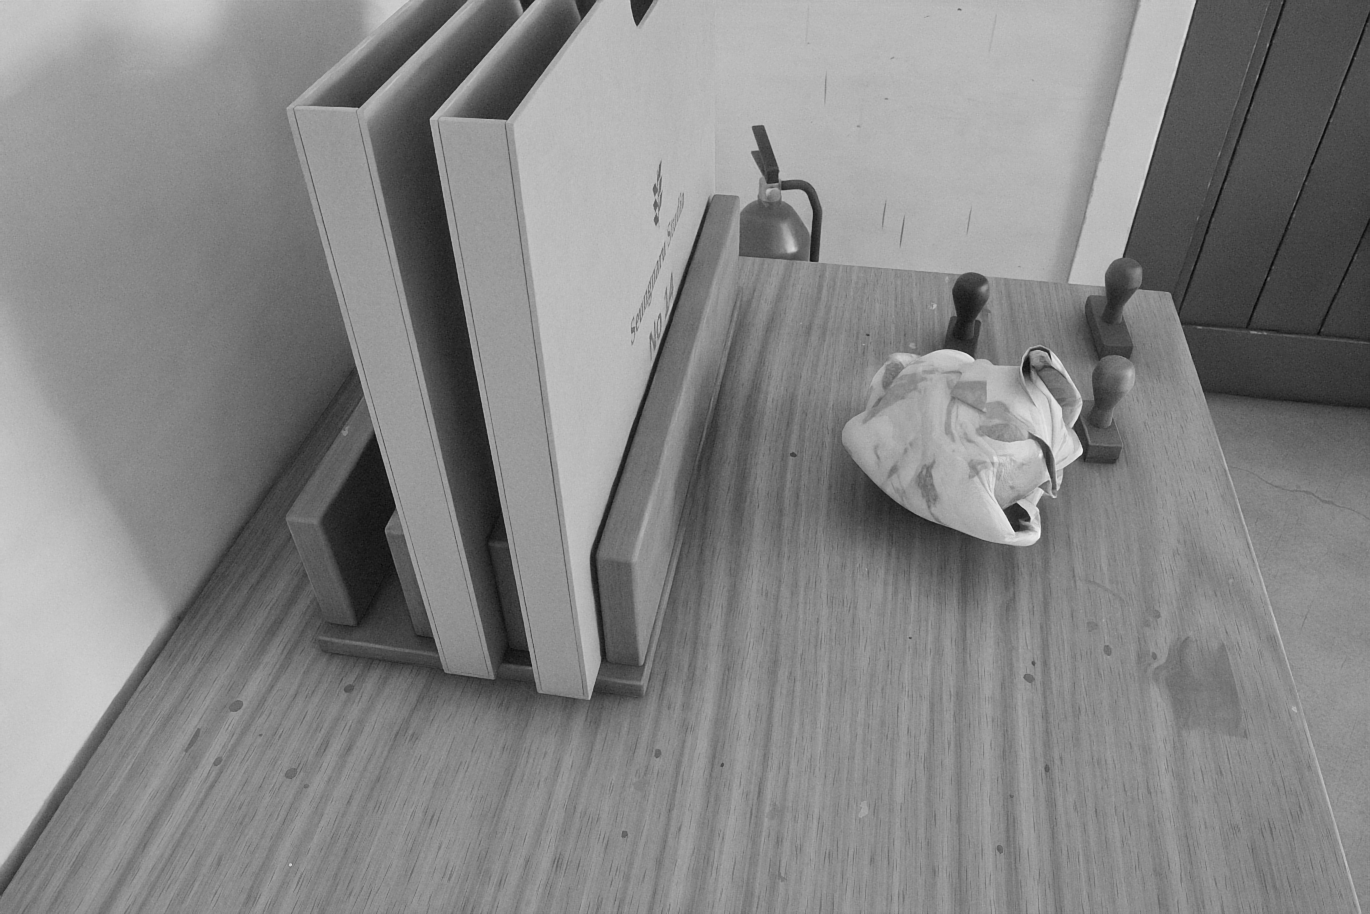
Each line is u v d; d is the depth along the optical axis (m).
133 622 0.572
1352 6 1.609
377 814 0.504
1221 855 0.478
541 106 0.351
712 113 0.745
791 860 0.483
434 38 0.387
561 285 0.401
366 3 0.760
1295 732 0.527
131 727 0.543
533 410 0.406
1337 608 1.704
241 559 0.635
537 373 0.393
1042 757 0.521
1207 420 0.719
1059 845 0.485
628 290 0.524
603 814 0.503
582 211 0.420
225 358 0.635
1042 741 0.528
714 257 0.702
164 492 0.589
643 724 0.541
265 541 0.647
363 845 0.492
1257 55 1.689
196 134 0.581
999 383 0.578
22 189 0.459
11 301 0.460
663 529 0.570
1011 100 1.808
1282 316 2.000
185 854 0.488
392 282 0.382
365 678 0.566
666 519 0.577
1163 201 1.879
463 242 0.359
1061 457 0.605
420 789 0.514
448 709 0.550
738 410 0.736
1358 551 1.801
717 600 0.604
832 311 0.829
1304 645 1.648
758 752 0.527
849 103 1.866
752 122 1.923
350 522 0.552
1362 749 1.500
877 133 1.894
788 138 1.932
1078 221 1.936
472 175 0.341
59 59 0.471
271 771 0.523
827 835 0.492
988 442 0.561
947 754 0.524
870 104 1.860
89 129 0.496
